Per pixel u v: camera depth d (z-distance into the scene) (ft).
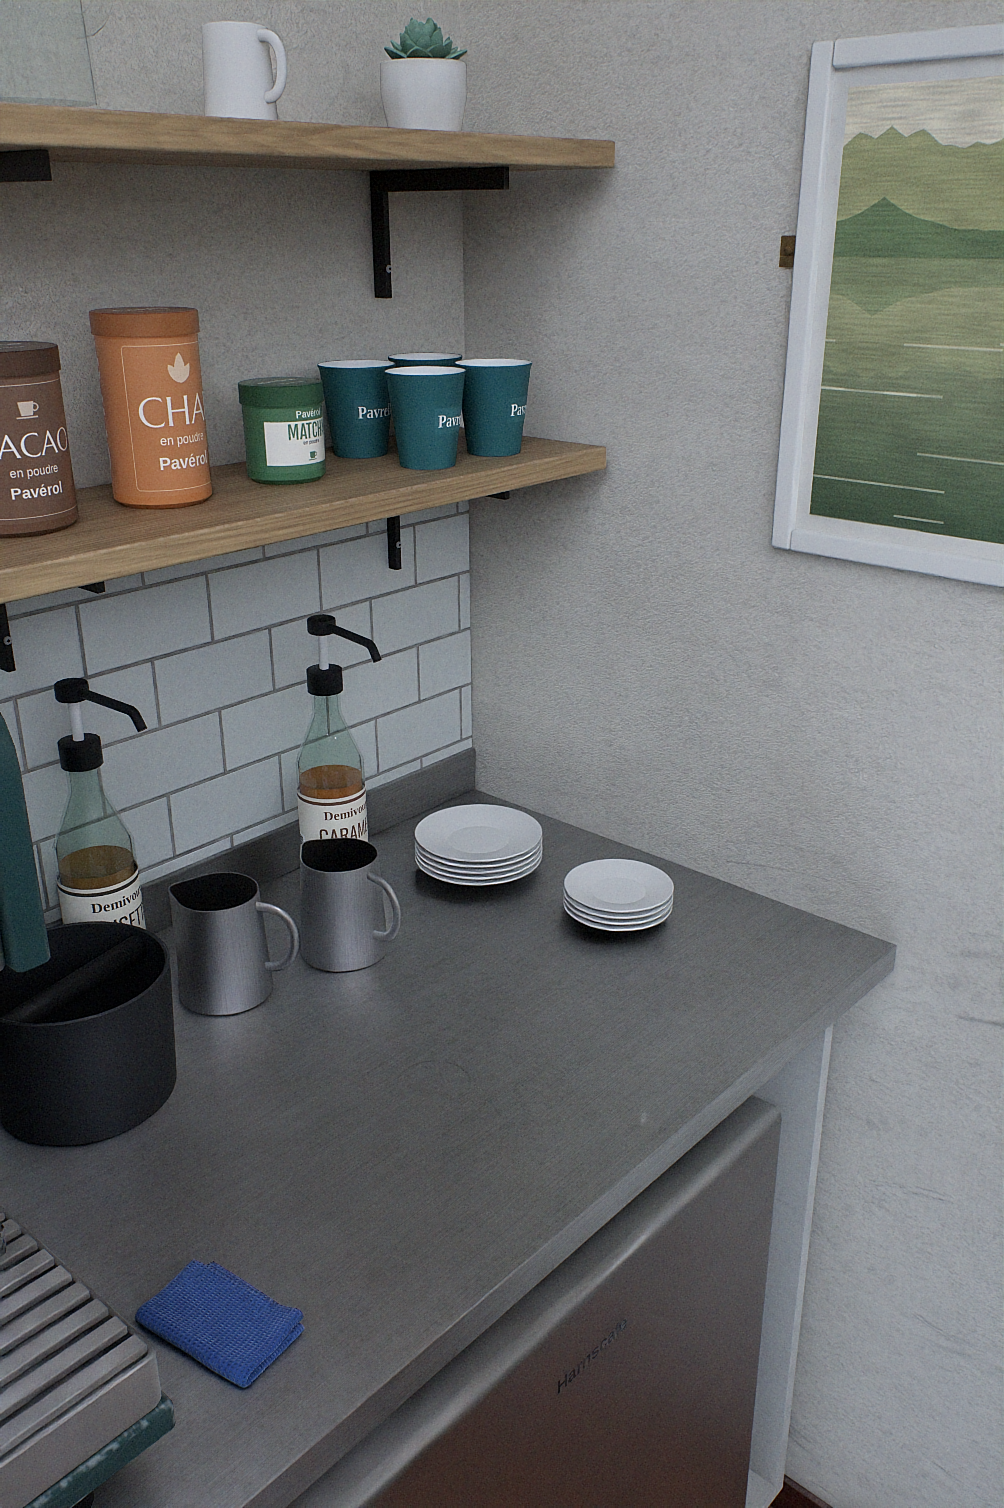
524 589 5.192
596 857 5.098
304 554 4.662
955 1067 4.490
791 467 4.174
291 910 4.720
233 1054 3.911
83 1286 2.562
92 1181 3.402
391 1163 3.458
